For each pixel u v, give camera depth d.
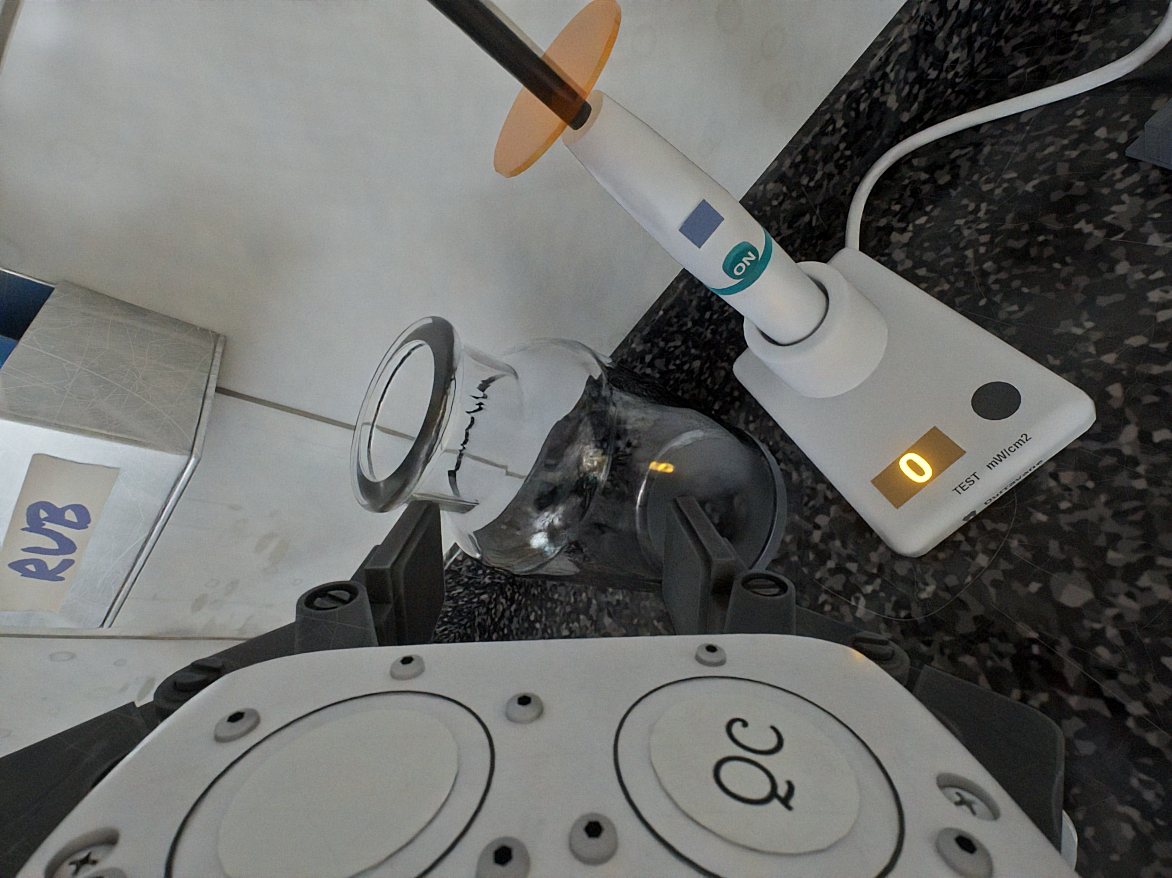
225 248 0.210
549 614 0.380
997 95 0.268
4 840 0.061
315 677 0.069
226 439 0.264
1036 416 0.195
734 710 0.062
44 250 0.189
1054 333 0.222
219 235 0.207
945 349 0.223
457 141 0.217
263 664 0.072
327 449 0.290
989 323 0.240
